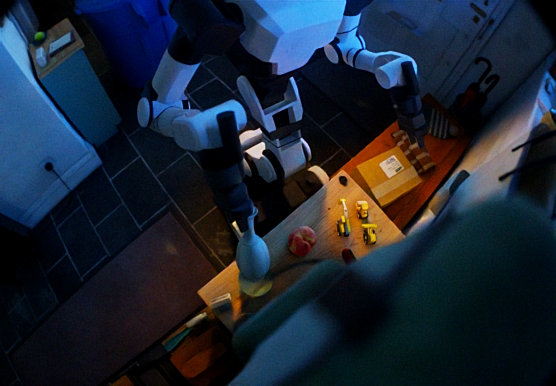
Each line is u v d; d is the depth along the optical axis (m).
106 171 1.746
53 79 1.118
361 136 1.943
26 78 0.884
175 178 1.758
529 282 0.074
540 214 0.085
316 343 0.126
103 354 1.369
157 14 1.452
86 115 1.504
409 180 1.192
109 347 1.389
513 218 0.087
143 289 1.525
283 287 0.933
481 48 1.294
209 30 0.484
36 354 1.289
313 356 0.101
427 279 0.096
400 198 1.304
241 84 0.914
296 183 1.584
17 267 1.469
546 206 0.305
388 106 2.050
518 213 0.087
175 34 0.525
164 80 0.612
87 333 1.398
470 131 1.824
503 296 0.073
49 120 1.178
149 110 0.658
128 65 1.713
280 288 0.931
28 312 1.381
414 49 1.779
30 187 1.359
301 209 1.022
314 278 0.304
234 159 0.544
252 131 1.521
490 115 1.578
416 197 1.312
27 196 1.379
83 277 1.512
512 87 1.284
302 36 0.594
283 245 0.978
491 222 0.091
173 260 1.592
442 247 0.105
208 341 1.077
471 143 1.536
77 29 2.262
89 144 1.676
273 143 1.064
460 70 1.550
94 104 1.492
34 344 1.310
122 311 1.470
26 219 1.465
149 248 1.603
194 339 1.095
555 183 0.310
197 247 1.626
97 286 1.500
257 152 1.429
